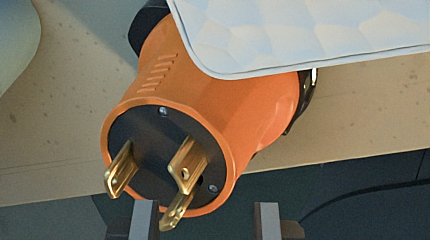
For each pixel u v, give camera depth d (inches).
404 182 29.76
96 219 51.48
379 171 31.03
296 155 17.07
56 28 17.31
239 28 11.83
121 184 14.20
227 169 14.03
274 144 17.10
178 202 14.21
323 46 11.59
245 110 14.39
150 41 15.71
